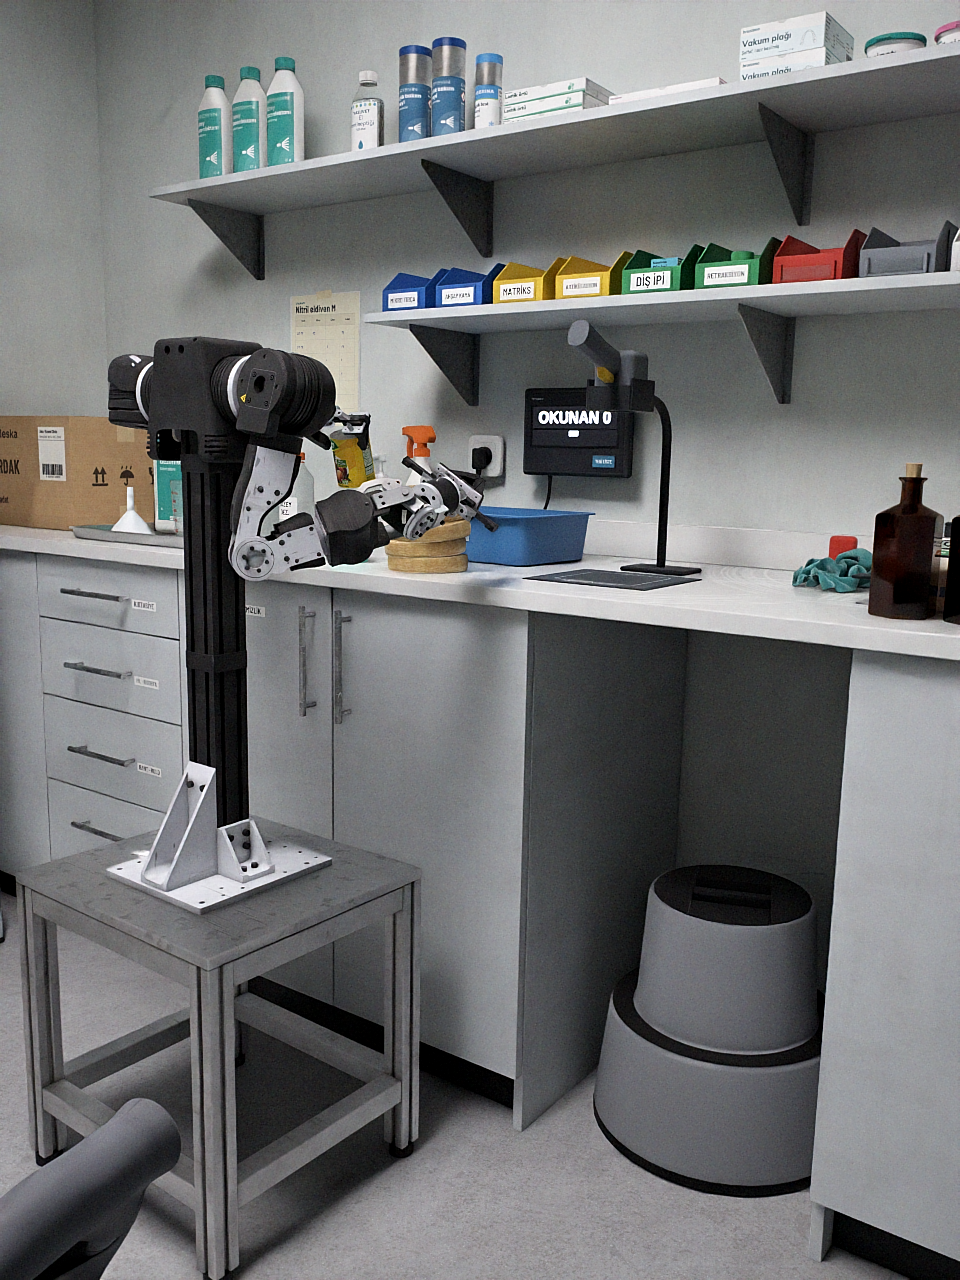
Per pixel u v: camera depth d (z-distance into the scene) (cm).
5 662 250.8
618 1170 174.0
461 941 182.8
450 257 236.0
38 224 285.4
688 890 182.4
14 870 259.9
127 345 300.5
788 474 199.7
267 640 200.4
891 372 187.2
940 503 185.4
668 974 175.4
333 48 246.9
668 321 205.4
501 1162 175.4
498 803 174.7
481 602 169.1
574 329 163.7
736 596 162.1
